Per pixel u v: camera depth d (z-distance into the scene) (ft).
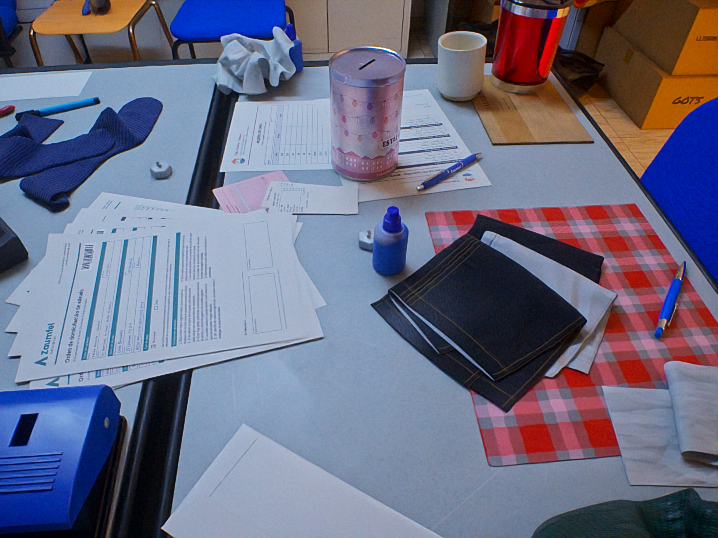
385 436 1.542
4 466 1.210
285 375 1.689
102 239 2.113
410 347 1.769
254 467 1.455
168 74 3.204
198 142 2.655
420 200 2.330
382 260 1.950
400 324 1.820
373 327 1.828
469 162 2.503
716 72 6.912
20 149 2.490
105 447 1.381
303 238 2.149
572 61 7.479
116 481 1.437
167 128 2.752
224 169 2.486
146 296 1.905
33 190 2.279
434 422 1.575
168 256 2.052
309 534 1.331
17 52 8.000
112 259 2.038
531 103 2.942
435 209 2.286
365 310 1.882
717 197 2.507
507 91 3.031
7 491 1.161
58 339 1.764
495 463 1.481
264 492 1.406
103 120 2.626
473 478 1.453
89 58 8.595
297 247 2.111
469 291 1.856
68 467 1.212
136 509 1.423
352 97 2.124
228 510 1.370
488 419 1.579
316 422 1.573
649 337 1.797
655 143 7.172
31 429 1.361
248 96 3.000
